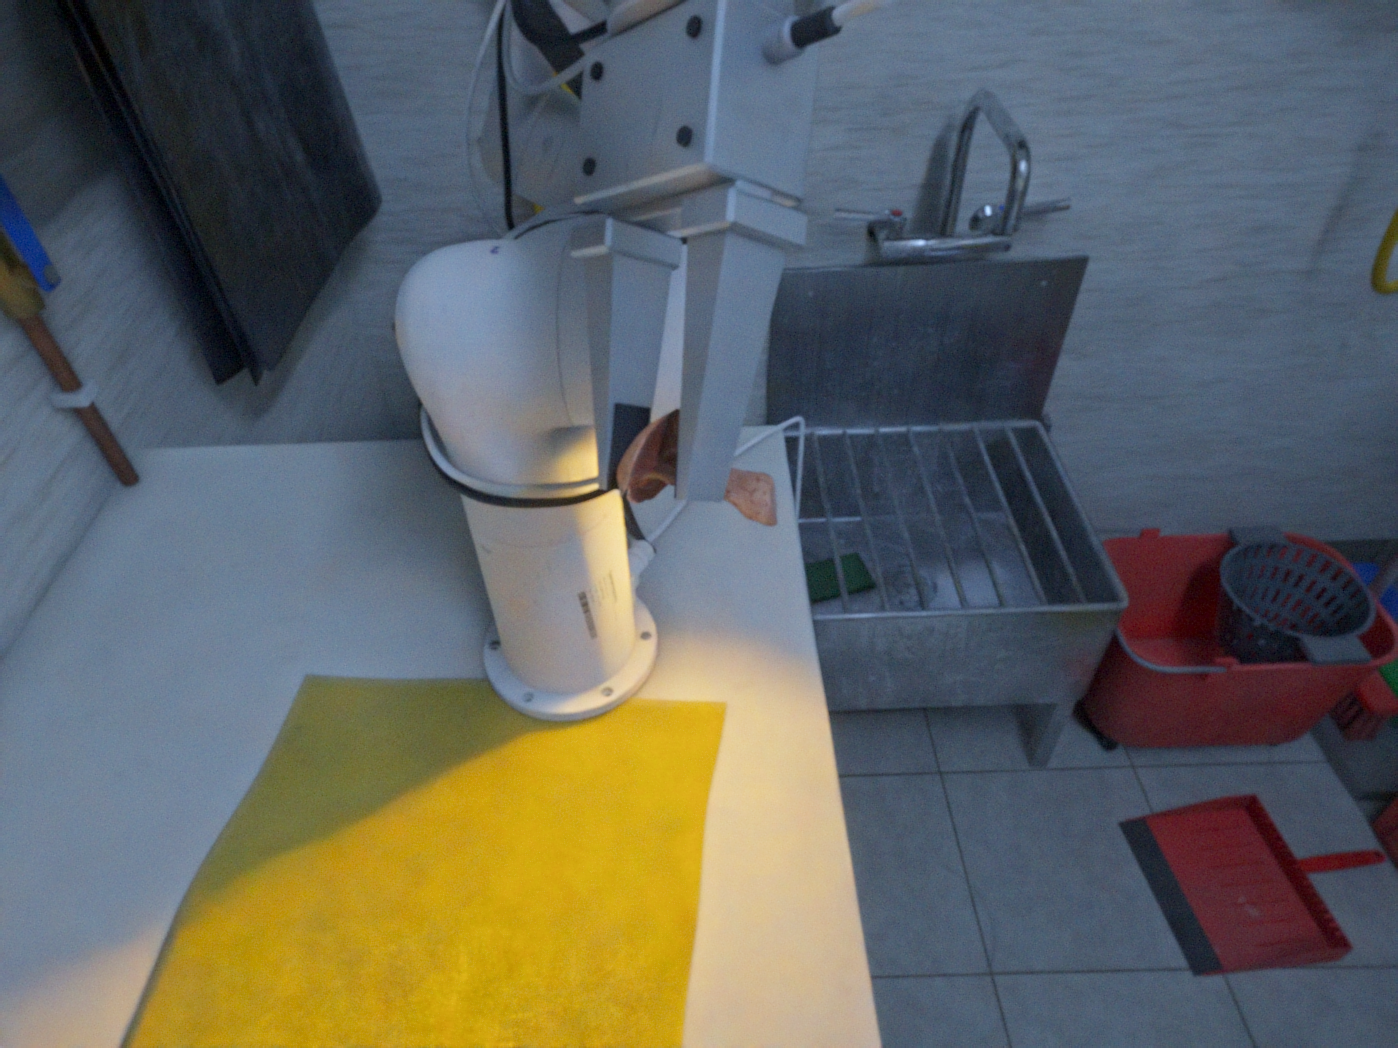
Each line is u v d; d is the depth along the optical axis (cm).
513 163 69.1
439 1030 49.7
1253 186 135.4
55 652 69.1
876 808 157.3
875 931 142.8
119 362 84.8
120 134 77.1
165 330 92.3
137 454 85.5
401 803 59.3
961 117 120.1
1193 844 151.4
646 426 34.5
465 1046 49.1
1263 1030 132.4
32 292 69.4
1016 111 126.7
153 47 77.1
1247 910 143.8
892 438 162.7
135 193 79.7
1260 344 154.4
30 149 75.0
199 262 84.3
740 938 52.8
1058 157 131.3
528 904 54.4
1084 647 136.5
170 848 57.7
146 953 53.3
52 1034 50.5
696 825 57.6
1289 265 144.5
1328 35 121.8
